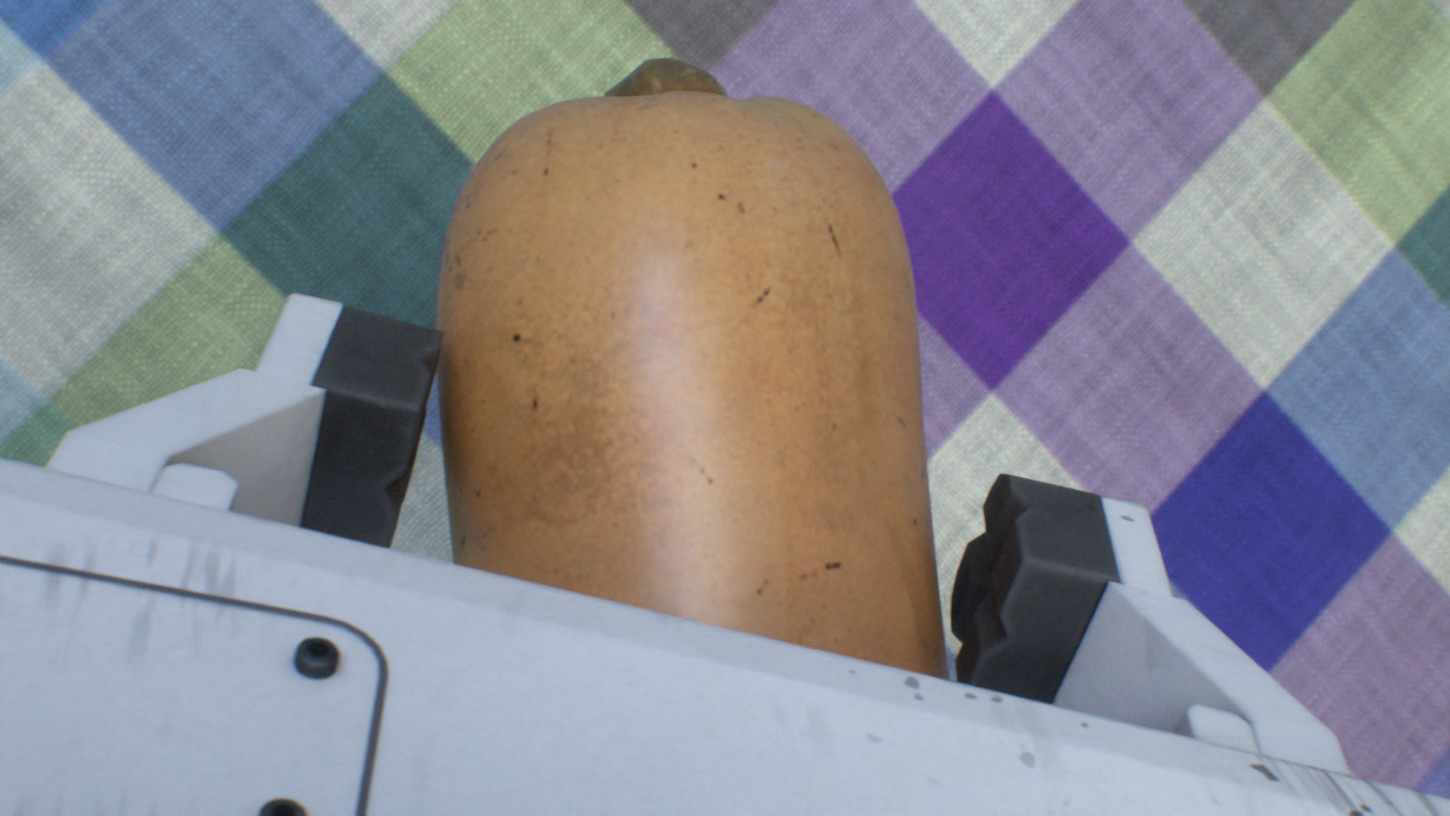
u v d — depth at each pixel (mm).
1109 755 140
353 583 133
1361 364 348
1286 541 346
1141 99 337
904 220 328
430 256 310
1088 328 336
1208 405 342
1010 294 333
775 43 322
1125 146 337
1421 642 353
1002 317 332
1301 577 347
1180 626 173
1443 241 351
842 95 325
